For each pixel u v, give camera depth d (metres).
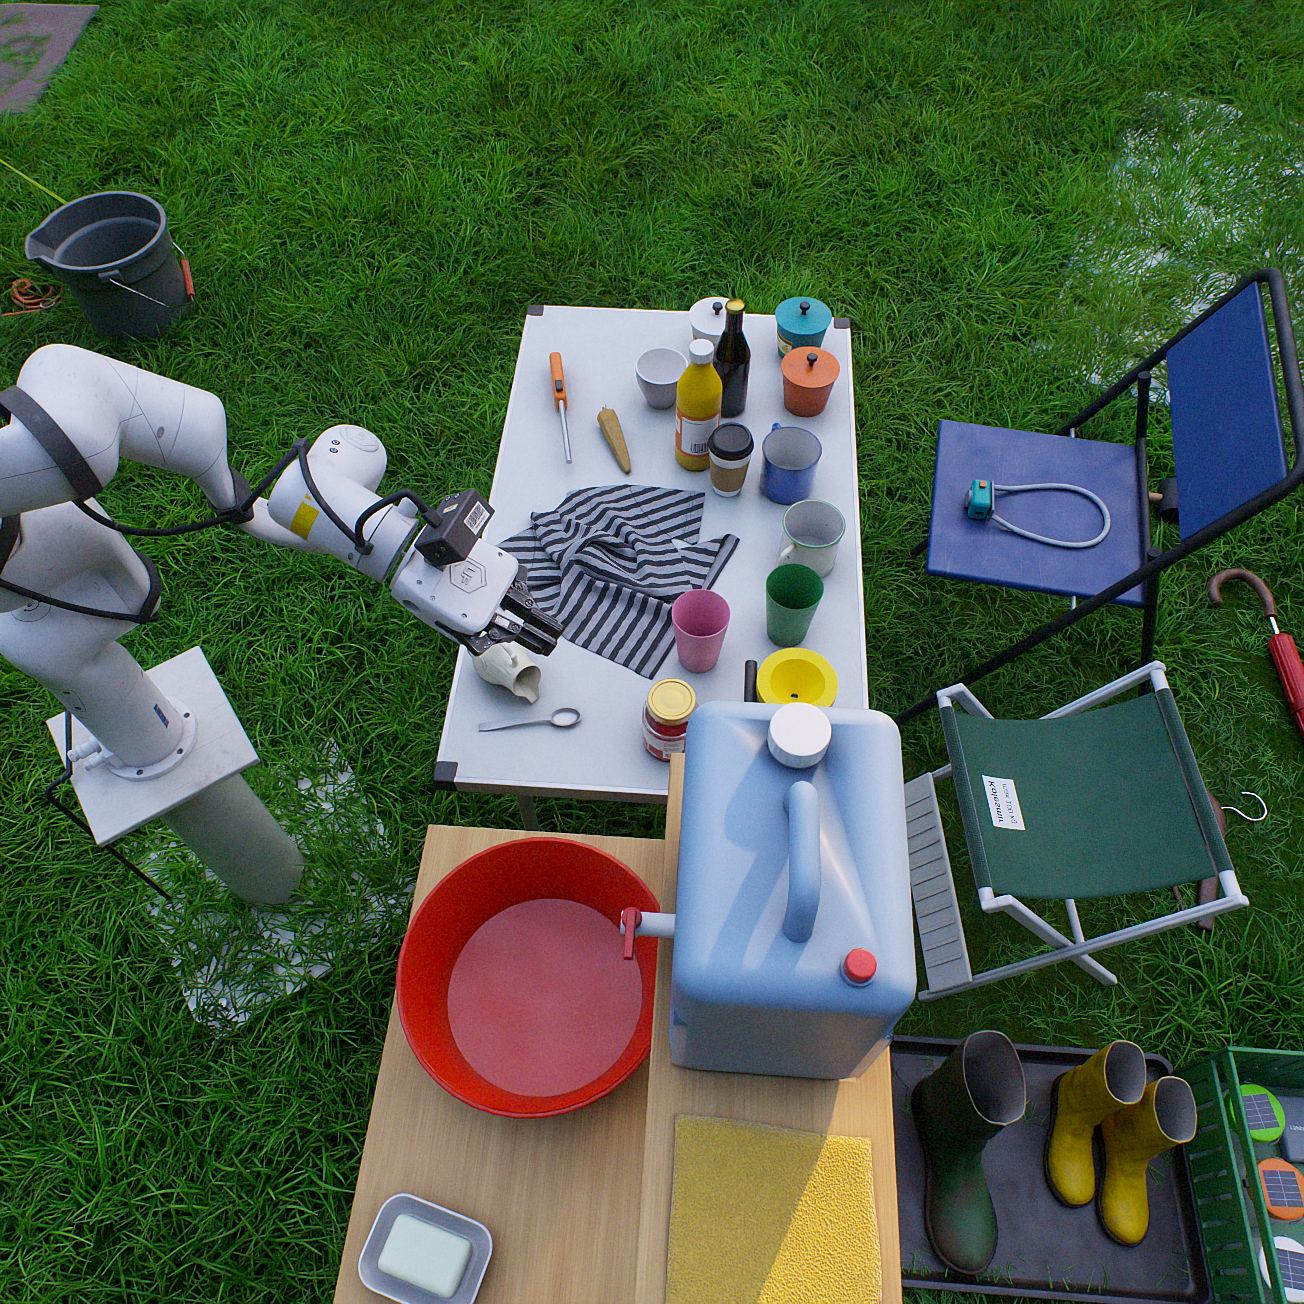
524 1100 1.093
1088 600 1.578
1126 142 2.968
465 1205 1.076
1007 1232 1.545
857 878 0.732
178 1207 1.531
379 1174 1.092
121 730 1.279
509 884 1.214
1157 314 2.611
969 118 3.051
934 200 2.875
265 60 3.258
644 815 1.857
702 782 0.775
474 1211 1.073
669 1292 0.824
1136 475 1.752
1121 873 1.442
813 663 1.251
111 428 0.901
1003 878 1.425
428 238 2.765
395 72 3.173
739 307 1.495
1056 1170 1.564
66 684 1.171
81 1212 1.569
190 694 1.428
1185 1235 1.539
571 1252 1.052
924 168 2.907
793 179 2.911
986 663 1.767
